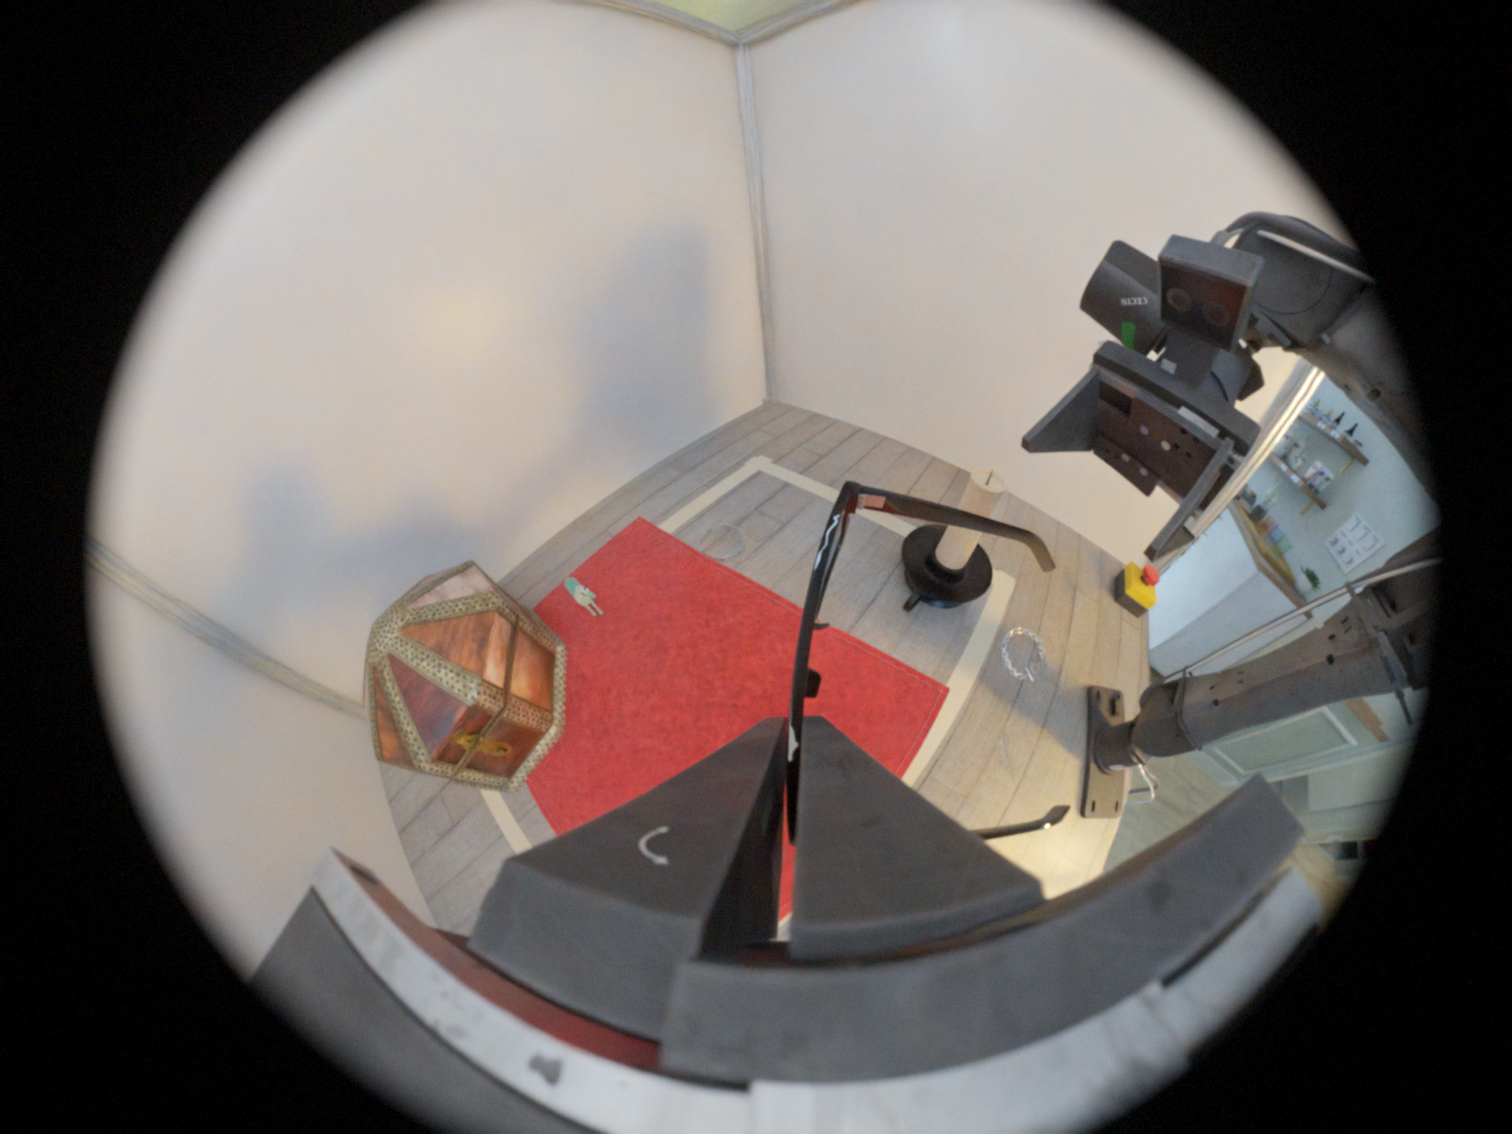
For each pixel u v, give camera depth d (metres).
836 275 0.457
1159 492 0.289
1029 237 0.207
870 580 0.441
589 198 0.227
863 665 0.363
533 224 0.208
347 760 0.187
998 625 0.376
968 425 0.519
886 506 0.147
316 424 0.135
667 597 0.441
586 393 0.454
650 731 0.328
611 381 0.475
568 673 0.374
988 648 0.359
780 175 0.320
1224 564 0.518
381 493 0.253
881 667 0.359
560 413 0.438
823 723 0.088
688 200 0.320
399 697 0.177
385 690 0.173
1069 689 0.300
